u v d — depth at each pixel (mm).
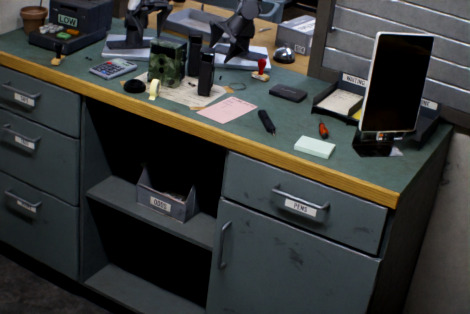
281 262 2326
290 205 2234
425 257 2786
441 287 2795
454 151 2582
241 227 2355
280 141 2258
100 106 2610
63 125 2589
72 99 2524
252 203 2301
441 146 2432
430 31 2441
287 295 2362
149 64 2509
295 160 2171
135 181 2800
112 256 3010
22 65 2591
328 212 2177
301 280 2313
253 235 2343
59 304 2896
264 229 2313
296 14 6723
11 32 2831
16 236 2955
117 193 2710
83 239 2780
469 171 2579
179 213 2582
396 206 2068
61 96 2545
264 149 2210
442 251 2741
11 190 2865
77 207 2716
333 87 2572
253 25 2745
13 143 2761
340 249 2202
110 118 2689
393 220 2103
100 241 2892
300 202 2159
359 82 2559
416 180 2216
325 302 2298
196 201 2618
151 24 3076
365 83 2549
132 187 2760
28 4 2890
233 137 2250
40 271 3064
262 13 3867
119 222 2976
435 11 2408
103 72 2530
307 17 3108
